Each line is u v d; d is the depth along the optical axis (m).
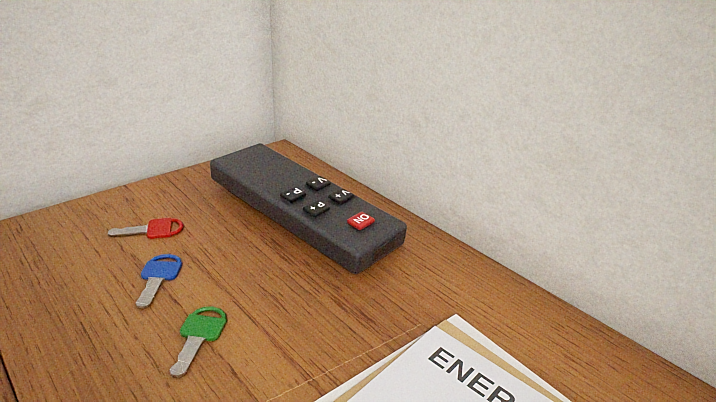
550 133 0.298
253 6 0.461
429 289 0.329
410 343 0.285
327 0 0.409
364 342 0.287
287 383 0.260
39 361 0.264
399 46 0.366
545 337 0.297
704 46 0.228
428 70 0.353
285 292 0.320
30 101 0.372
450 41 0.331
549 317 0.312
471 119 0.339
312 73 0.455
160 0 0.404
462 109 0.342
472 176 0.353
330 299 0.316
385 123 0.403
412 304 0.316
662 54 0.241
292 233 0.377
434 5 0.332
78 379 0.255
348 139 0.446
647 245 0.276
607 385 0.269
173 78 0.439
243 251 0.355
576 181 0.296
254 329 0.291
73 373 0.258
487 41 0.311
